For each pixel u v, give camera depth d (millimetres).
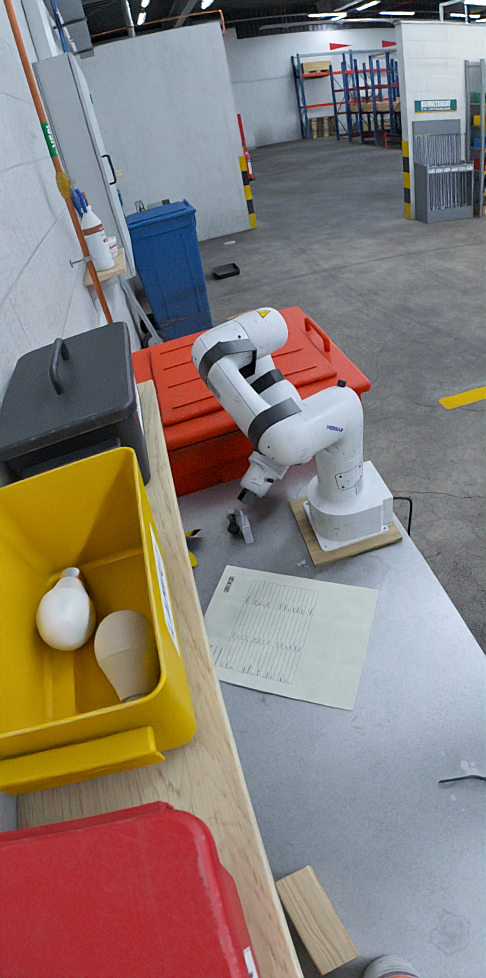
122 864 192
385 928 430
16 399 557
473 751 567
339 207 6419
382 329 3327
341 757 597
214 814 317
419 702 634
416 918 432
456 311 3406
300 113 16846
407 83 4318
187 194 5555
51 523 471
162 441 666
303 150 13644
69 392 541
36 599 462
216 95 4809
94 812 325
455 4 13984
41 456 508
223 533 930
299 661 712
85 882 185
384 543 842
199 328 3558
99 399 514
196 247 3113
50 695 401
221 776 338
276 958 237
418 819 519
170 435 1004
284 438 662
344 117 17420
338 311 3649
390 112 11511
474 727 591
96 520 484
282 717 652
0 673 350
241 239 5736
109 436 519
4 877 187
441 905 437
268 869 290
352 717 636
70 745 276
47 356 638
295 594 803
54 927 169
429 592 762
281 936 248
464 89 4457
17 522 458
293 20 14232
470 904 430
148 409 734
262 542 898
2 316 673
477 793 526
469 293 3627
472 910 425
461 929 412
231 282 4526
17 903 177
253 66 15223
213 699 387
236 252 5310
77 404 515
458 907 431
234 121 5079
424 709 625
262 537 907
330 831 527
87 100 1760
